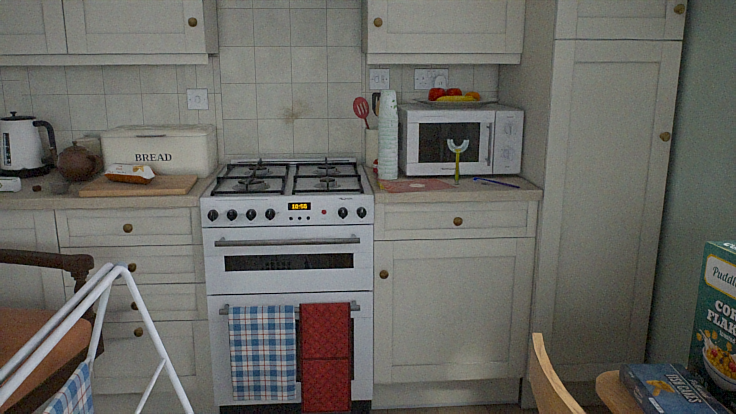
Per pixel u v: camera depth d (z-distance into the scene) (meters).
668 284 2.199
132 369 2.245
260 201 2.095
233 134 2.623
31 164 2.369
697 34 1.998
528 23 2.264
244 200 2.090
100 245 2.115
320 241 2.076
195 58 2.264
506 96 2.550
